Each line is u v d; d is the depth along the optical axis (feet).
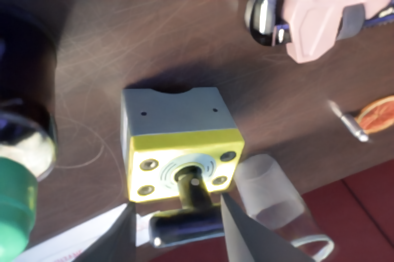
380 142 1.512
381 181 2.701
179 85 0.953
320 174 1.573
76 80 0.849
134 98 0.881
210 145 0.809
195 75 0.944
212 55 0.913
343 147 1.458
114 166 1.117
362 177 2.760
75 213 1.234
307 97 1.155
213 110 0.922
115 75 0.869
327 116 1.266
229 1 0.818
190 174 0.813
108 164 1.101
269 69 1.011
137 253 1.592
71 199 1.172
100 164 1.090
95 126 0.971
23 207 0.445
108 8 0.747
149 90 0.918
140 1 0.756
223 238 2.768
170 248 1.661
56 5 0.717
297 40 0.860
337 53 1.049
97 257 0.382
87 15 0.746
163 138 0.792
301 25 0.842
